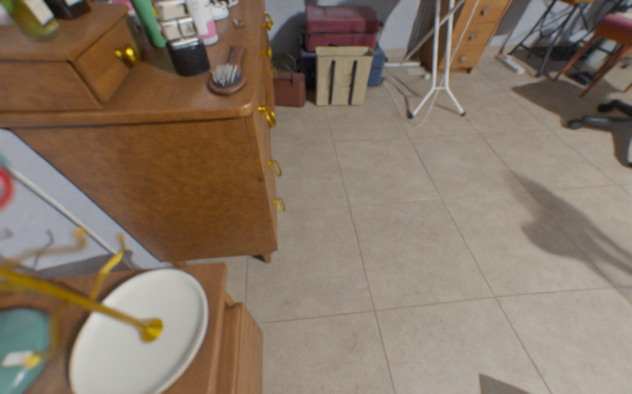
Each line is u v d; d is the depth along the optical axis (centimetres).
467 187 134.6
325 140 157.5
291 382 80.7
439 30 202.1
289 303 96.1
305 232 115.9
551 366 85.0
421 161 147.0
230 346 47.7
